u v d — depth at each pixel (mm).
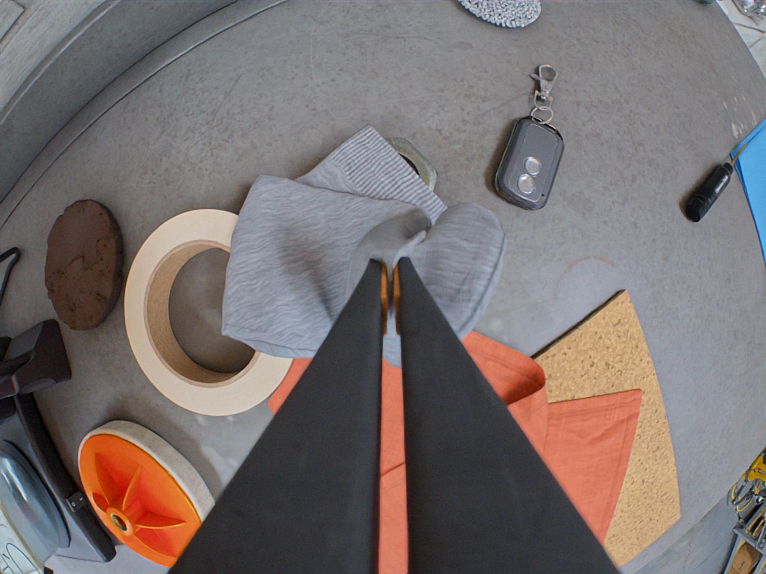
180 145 197
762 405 190
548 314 195
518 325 196
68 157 200
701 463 194
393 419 195
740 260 189
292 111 195
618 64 188
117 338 202
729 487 194
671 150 189
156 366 177
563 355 191
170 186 198
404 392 56
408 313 73
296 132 196
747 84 180
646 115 188
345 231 176
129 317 176
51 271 191
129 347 202
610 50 187
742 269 189
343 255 181
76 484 209
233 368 200
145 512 180
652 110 188
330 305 180
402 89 193
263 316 163
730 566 962
